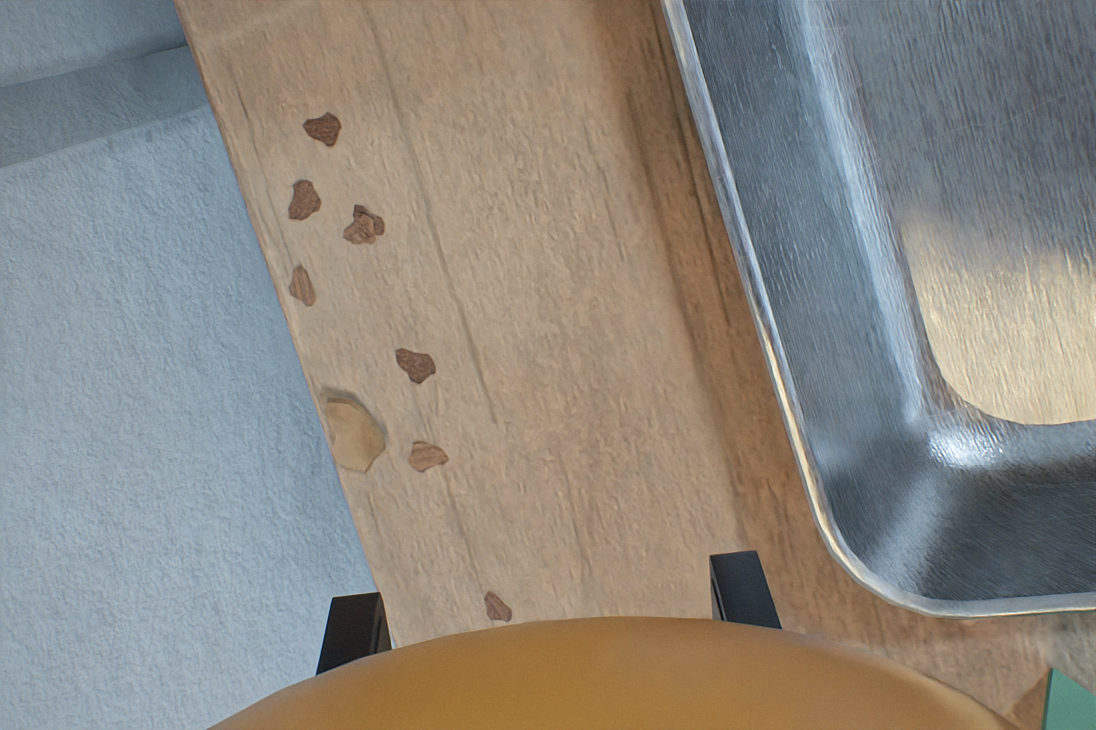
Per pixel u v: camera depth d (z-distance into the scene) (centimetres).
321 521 30.9
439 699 7.8
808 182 20.5
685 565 25.4
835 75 20.6
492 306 25.0
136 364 26.5
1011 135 20.1
